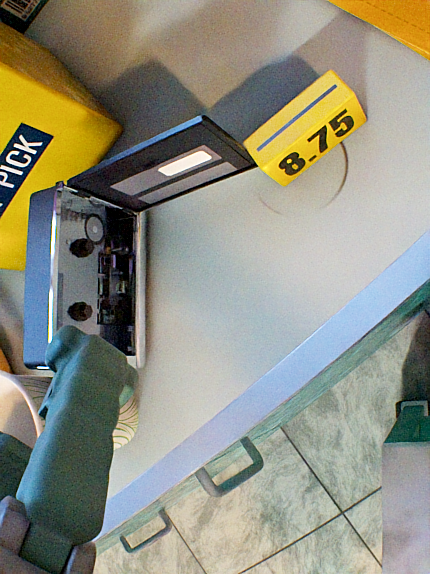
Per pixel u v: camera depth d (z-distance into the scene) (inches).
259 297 12.30
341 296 11.30
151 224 14.04
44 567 3.56
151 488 13.51
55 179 14.25
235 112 12.94
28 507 3.69
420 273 10.43
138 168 10.98
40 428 9.89
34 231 11.37
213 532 36.19
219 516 36.04
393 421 30.46
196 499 37.09
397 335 30.75
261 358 12.18
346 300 11.24
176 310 13.45
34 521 3.70
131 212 13.43
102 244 13.25
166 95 14.11
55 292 10.93
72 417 4.83
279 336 11.99
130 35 15.03
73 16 16.55
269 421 21.06
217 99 13.24
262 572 33.99
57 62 15.76
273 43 12.50
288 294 11.94
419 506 16.90
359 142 11.26
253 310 12.36
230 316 12.66
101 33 15.71
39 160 13.26
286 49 12.30
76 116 12.94
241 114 12.85
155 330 13.75
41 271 11.09
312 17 11.98
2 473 6.93
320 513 32.30
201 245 13.20
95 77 15.63
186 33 13.93
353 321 11.11
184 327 13.30
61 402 5.21
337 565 31.34
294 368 11.73
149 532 39.06
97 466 4.47
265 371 12.10
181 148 10.43
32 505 3.67
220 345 12.75
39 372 15.96
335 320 11.32
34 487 3.76
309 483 32.88
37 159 13.16
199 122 9.40
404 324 25.42
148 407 13.72
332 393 32.60
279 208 12.18
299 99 10.42
